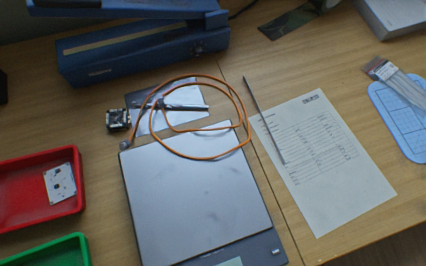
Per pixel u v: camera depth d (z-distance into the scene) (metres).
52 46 0.535
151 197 0.372
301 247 0.390
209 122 0.472
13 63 0.516
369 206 0.416
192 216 0.363
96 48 0.457
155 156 0.397
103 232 0.394
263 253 0.349
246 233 0.355
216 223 0.360
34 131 0.459
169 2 0.430
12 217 0.398
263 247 0.352
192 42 0.478
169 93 0.494
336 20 0.578
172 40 0.467
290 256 0.385
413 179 0.435
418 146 0.456
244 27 0.565
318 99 0.494
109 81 0.503
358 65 0.529
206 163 0.394
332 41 0.553
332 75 0.518
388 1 0.562
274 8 0.590
